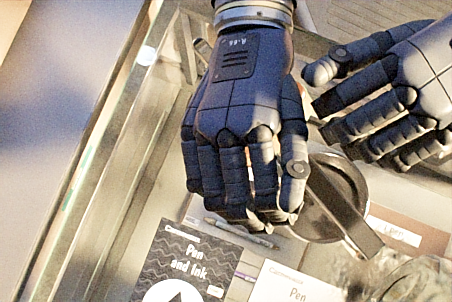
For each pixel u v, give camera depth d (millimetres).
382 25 1663
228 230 1364
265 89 557
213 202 570
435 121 529
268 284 1141
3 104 976
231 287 1351
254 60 570
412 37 533
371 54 543
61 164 964
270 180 545
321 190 857
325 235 946
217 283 1141
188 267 1145
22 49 986
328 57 537
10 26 961
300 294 1138
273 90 558
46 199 958
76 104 975
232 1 593
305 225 948
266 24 586
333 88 542
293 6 628
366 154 548
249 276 1351
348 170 922
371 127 537
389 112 530
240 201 554
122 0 995
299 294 1138
